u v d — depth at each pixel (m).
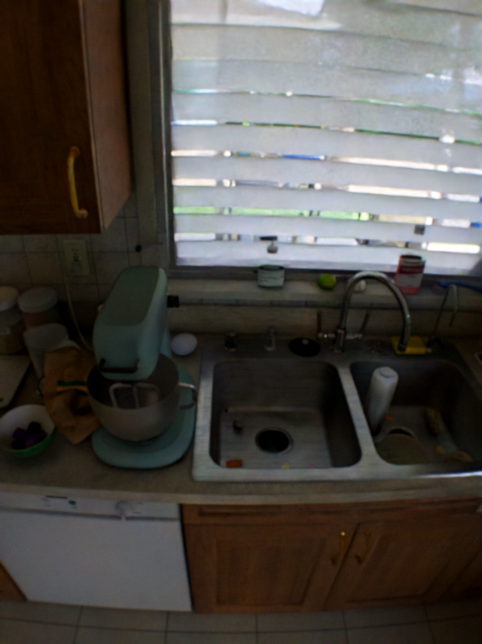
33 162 0.784
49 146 0.774
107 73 0.822
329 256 1.285
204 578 1.190
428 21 0.921
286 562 1.141
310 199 1.245
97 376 0.947
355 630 1.404
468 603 1.470
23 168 0.789
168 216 1.203
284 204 1.194
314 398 1.357
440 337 1.410
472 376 1.231
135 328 0.785
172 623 1.415
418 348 1.296
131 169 1.101
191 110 1.106
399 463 1.169
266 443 1.309
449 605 1.468
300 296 1.257
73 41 0.665
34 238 1.204
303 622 1.432
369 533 1.053
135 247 1.232
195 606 1.317
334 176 1.149
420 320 1.376
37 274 1.271
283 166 1.133
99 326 0.787
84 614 1.415
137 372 0.812
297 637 1.386
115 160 0.939
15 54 0.671
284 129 1.110
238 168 1.192
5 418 0.954
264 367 1.295
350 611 1.465
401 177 1.206
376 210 1.204
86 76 0.705
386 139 1.128
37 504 0.971
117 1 0.839
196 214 1.205
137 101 1.002
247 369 1.297
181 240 1.250
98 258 1.248
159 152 1.093
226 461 1.182
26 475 0.891
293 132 1.120
